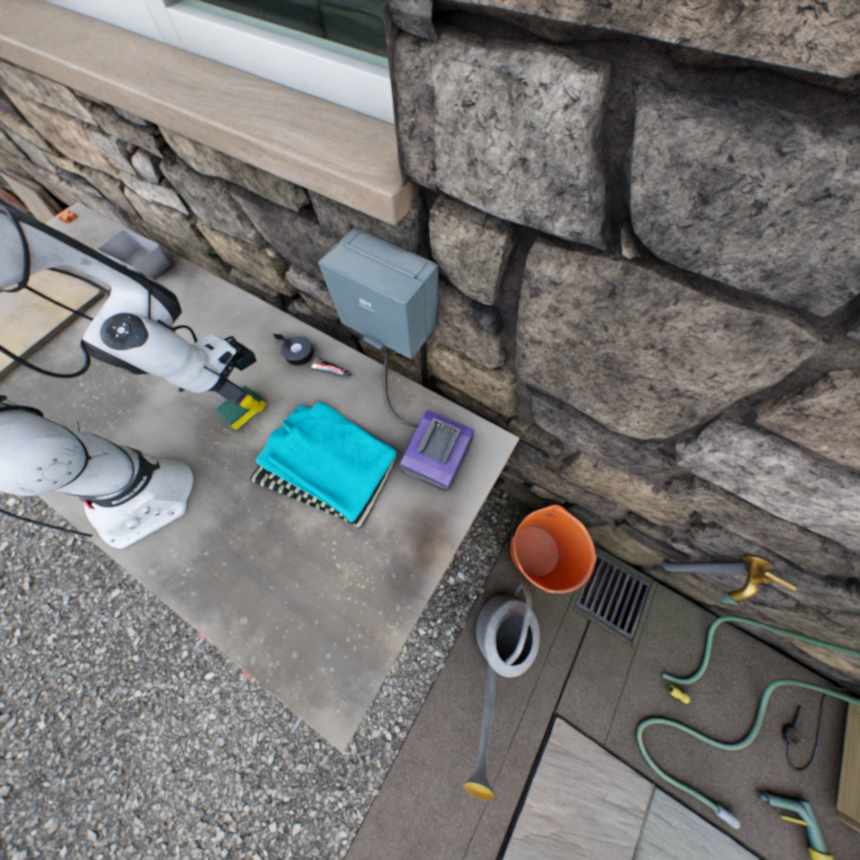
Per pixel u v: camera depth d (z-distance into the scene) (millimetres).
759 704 1280
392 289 599
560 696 1298
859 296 387
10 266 428
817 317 419
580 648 1353
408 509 781
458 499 790
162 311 630
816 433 507
